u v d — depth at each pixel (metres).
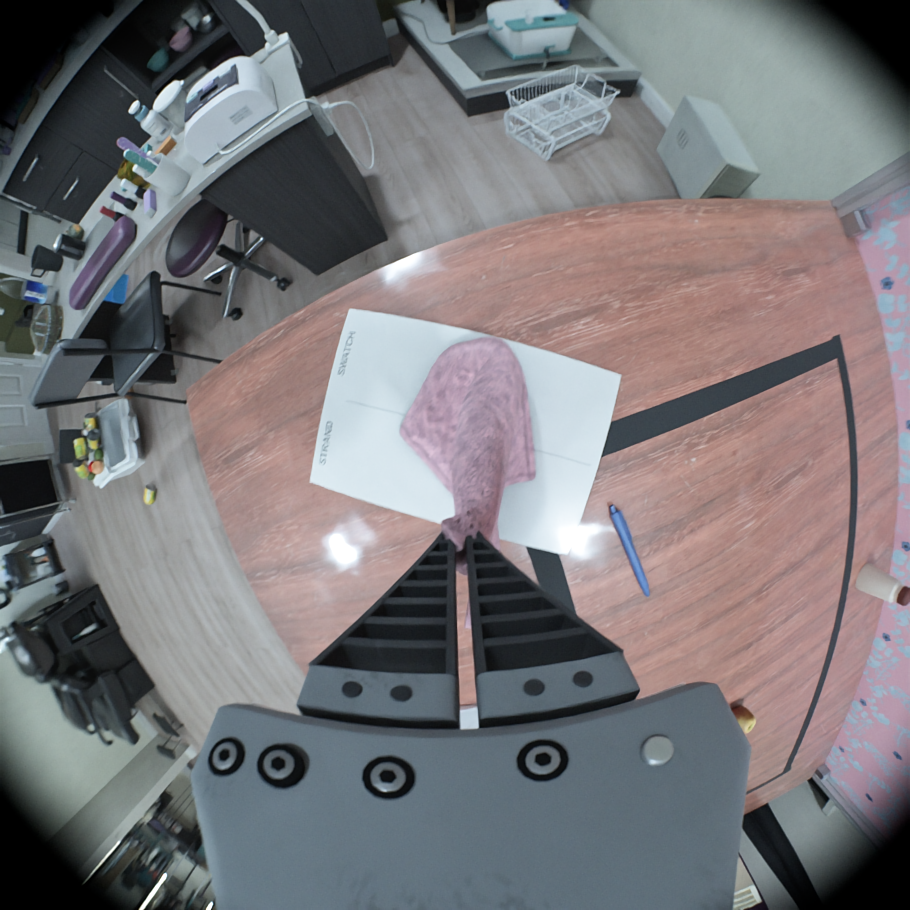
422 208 1.098
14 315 0.983
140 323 0.777
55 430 1.489
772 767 0.391
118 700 1.258
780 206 0.262
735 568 0.340
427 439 0.332
